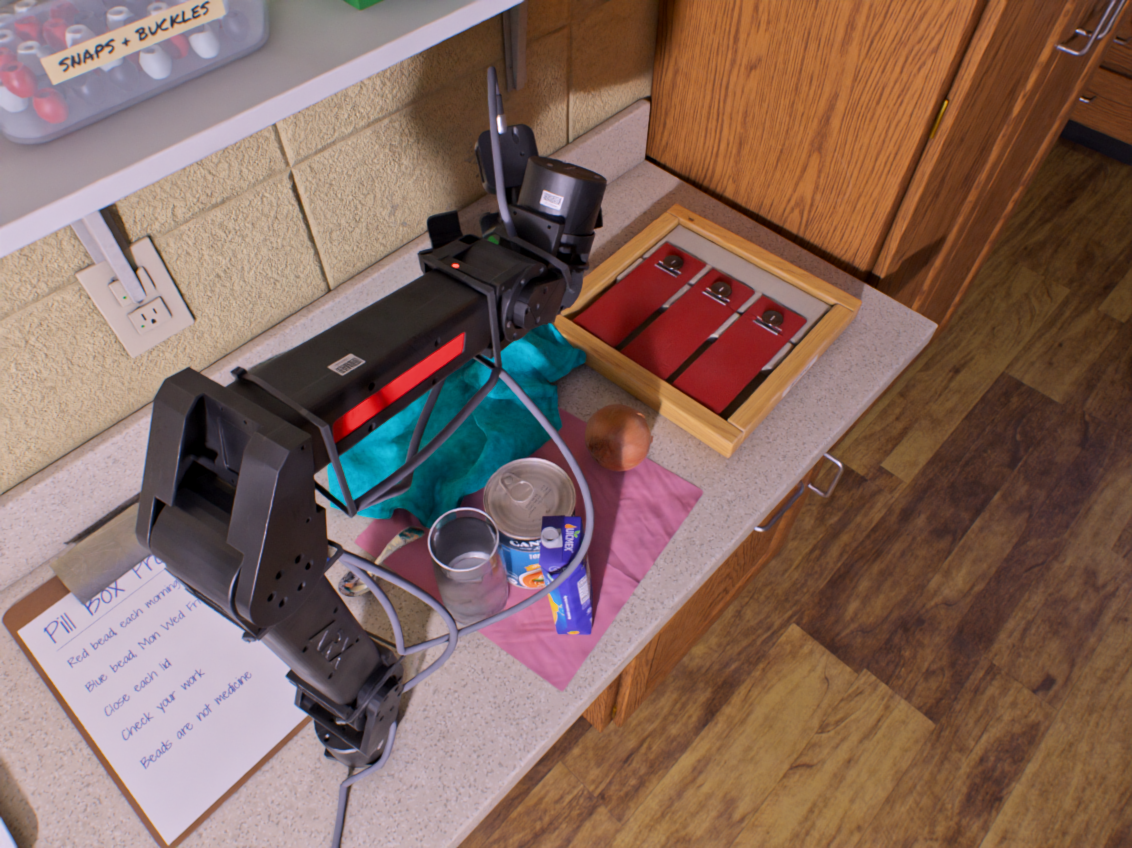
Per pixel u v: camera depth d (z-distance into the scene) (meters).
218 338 0.850
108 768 0.706
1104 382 1.940
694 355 0.989
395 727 0.689
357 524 0.855
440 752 0.716
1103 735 1.448
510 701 0.742
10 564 0.797
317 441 0.415
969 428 1.859
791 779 1.405
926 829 1.357
